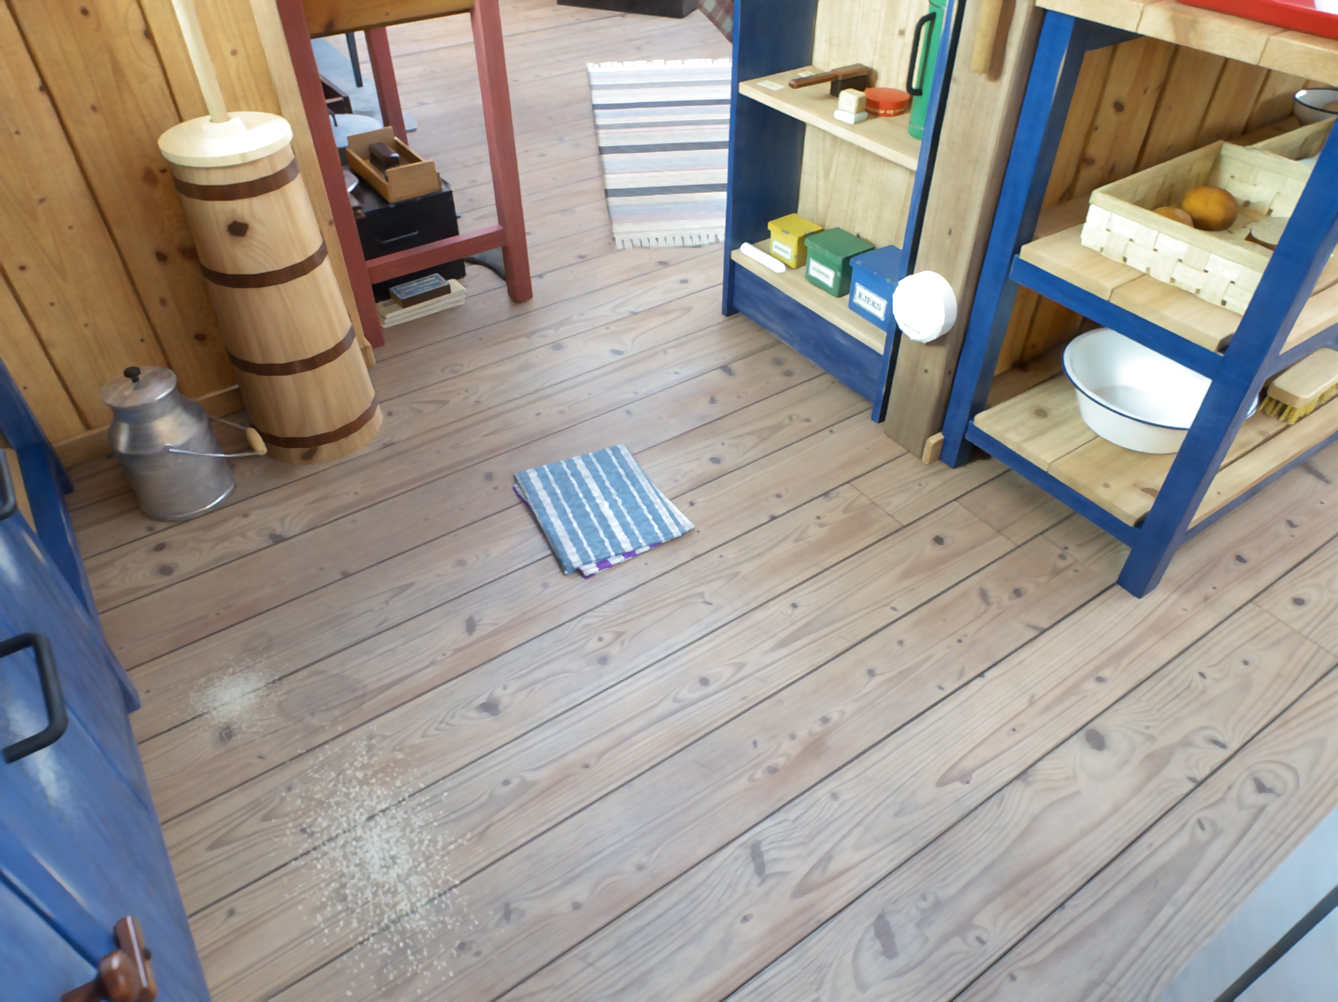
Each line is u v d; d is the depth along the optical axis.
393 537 1.525
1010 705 1.273
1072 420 1.544
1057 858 1.108
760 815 1.151
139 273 1.560
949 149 1.349
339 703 1.279
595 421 1.761
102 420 1.662
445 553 1.497
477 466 1.662
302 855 1.115
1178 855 1.111
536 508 1.549
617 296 2.116
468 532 1.534
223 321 1.515
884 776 1.191
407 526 1.545
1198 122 1.568
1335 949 0.624
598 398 1.817
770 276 1.859
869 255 1.699
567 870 1.099
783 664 1.327
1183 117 1.526
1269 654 1.338
